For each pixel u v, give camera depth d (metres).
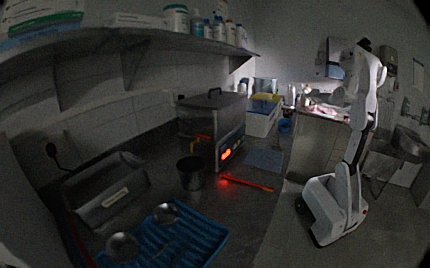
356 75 0.512
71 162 0.404
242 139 0.653
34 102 0.245
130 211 0.376
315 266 0.673
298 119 1.315
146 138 0.696
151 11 0.508
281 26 1.413
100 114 0.481
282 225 1.116
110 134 0.537
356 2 0.628
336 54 1.057
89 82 0.409
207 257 0.262
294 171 1.547
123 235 0.263
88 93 0.418
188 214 0.367
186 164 0.509
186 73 0.832
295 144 1.429
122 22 0.292
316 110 1.272
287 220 1.155
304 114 1.228
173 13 0.452
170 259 0.248
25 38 0.094
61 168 0.340
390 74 0.705
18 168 0.165
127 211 0.375
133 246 0.265
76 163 0.423
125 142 0.598
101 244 0.259
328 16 1.001
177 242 0.290
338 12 0.887
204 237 0.310
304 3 1.082
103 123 0.501
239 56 1.146
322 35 1.180
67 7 0.147
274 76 1.772
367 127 0.640
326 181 1.180
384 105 0.982
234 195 0.439
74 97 0.375
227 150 0.542
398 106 0.819
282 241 0.970
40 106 0.269
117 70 0.491
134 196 0.420
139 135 0.657
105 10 0.341
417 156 0.509
